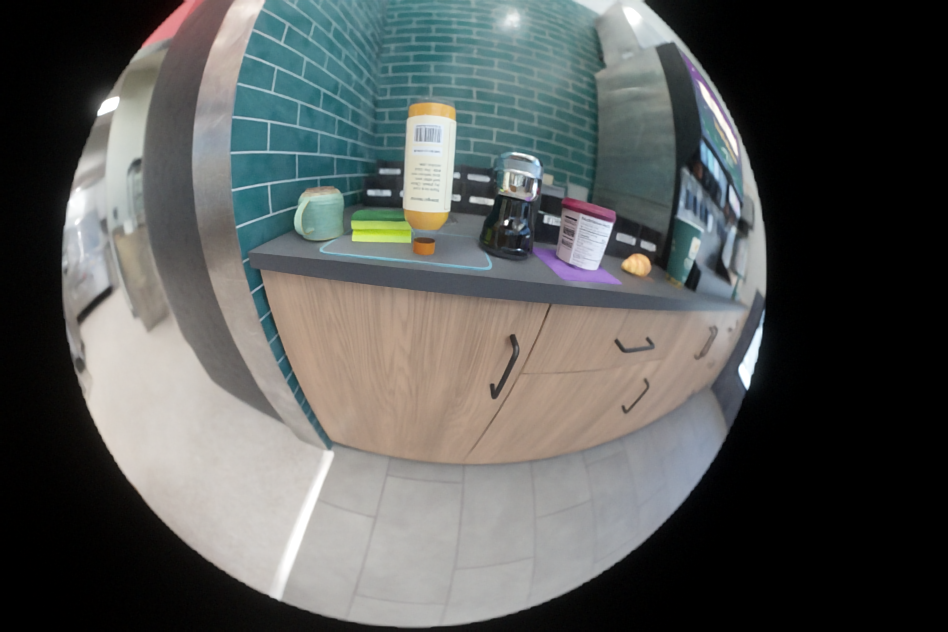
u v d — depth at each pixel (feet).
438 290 0.944
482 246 1.182
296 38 0.800
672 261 0.916
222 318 1.513
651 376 1.100
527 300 0.902
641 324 0.913
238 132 0.784
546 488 1.569
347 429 1.847
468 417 1.440
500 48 2.027
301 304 1.189
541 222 1.416
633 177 1.646
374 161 3.142
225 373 2.097
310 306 1.183
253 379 1.880
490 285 0.900
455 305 1.038
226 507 0.778
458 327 1.089
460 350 1.152
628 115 1.379
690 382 1.106
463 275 0.899
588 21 1.065
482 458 1.836
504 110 2.525
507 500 1.559
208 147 0.761
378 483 1.885
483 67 2.256
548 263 1.076
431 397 1.370
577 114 2.256
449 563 0.787
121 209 1.959
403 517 1.453
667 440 1.080
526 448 1.674
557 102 2.261
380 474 2.011
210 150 0.769
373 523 1.336
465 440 1.632
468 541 1.080
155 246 1.417
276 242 1.180
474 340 1.111
